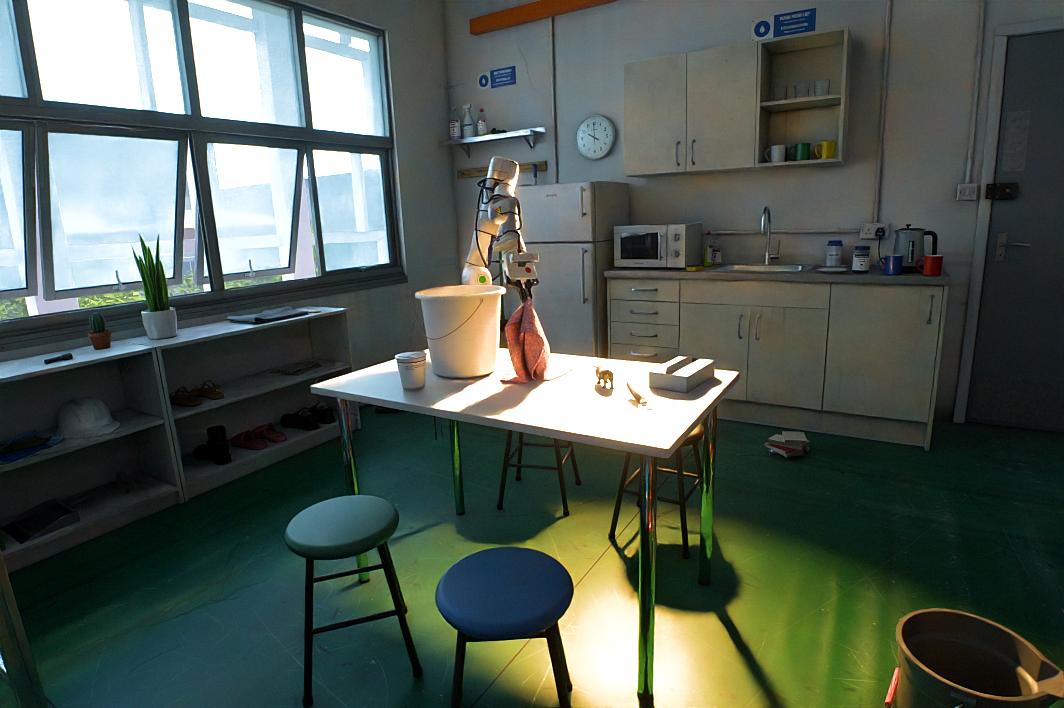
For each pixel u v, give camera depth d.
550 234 3.723
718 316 3.367
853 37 3.184
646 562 1.418
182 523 2.533
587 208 3.551
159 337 2.739
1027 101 2.845
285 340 3.554
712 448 1.857
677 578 2.017
